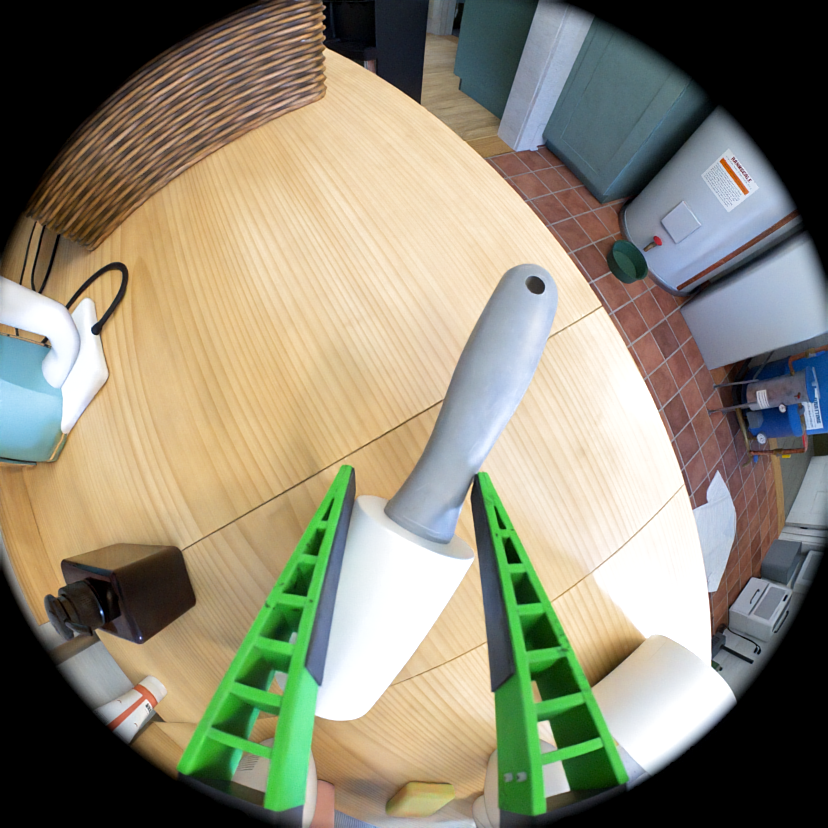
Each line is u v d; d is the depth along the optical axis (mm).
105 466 196
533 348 126
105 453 197
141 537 192
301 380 208
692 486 1139
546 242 224
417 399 209
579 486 207
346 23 583
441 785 166
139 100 100
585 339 217
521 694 51
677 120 574
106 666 173
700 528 1113
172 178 220
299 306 213
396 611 104
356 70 246
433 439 128
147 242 216
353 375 209
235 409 205
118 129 112
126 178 172
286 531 198
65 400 179
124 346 206
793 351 815
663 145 779
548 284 128
